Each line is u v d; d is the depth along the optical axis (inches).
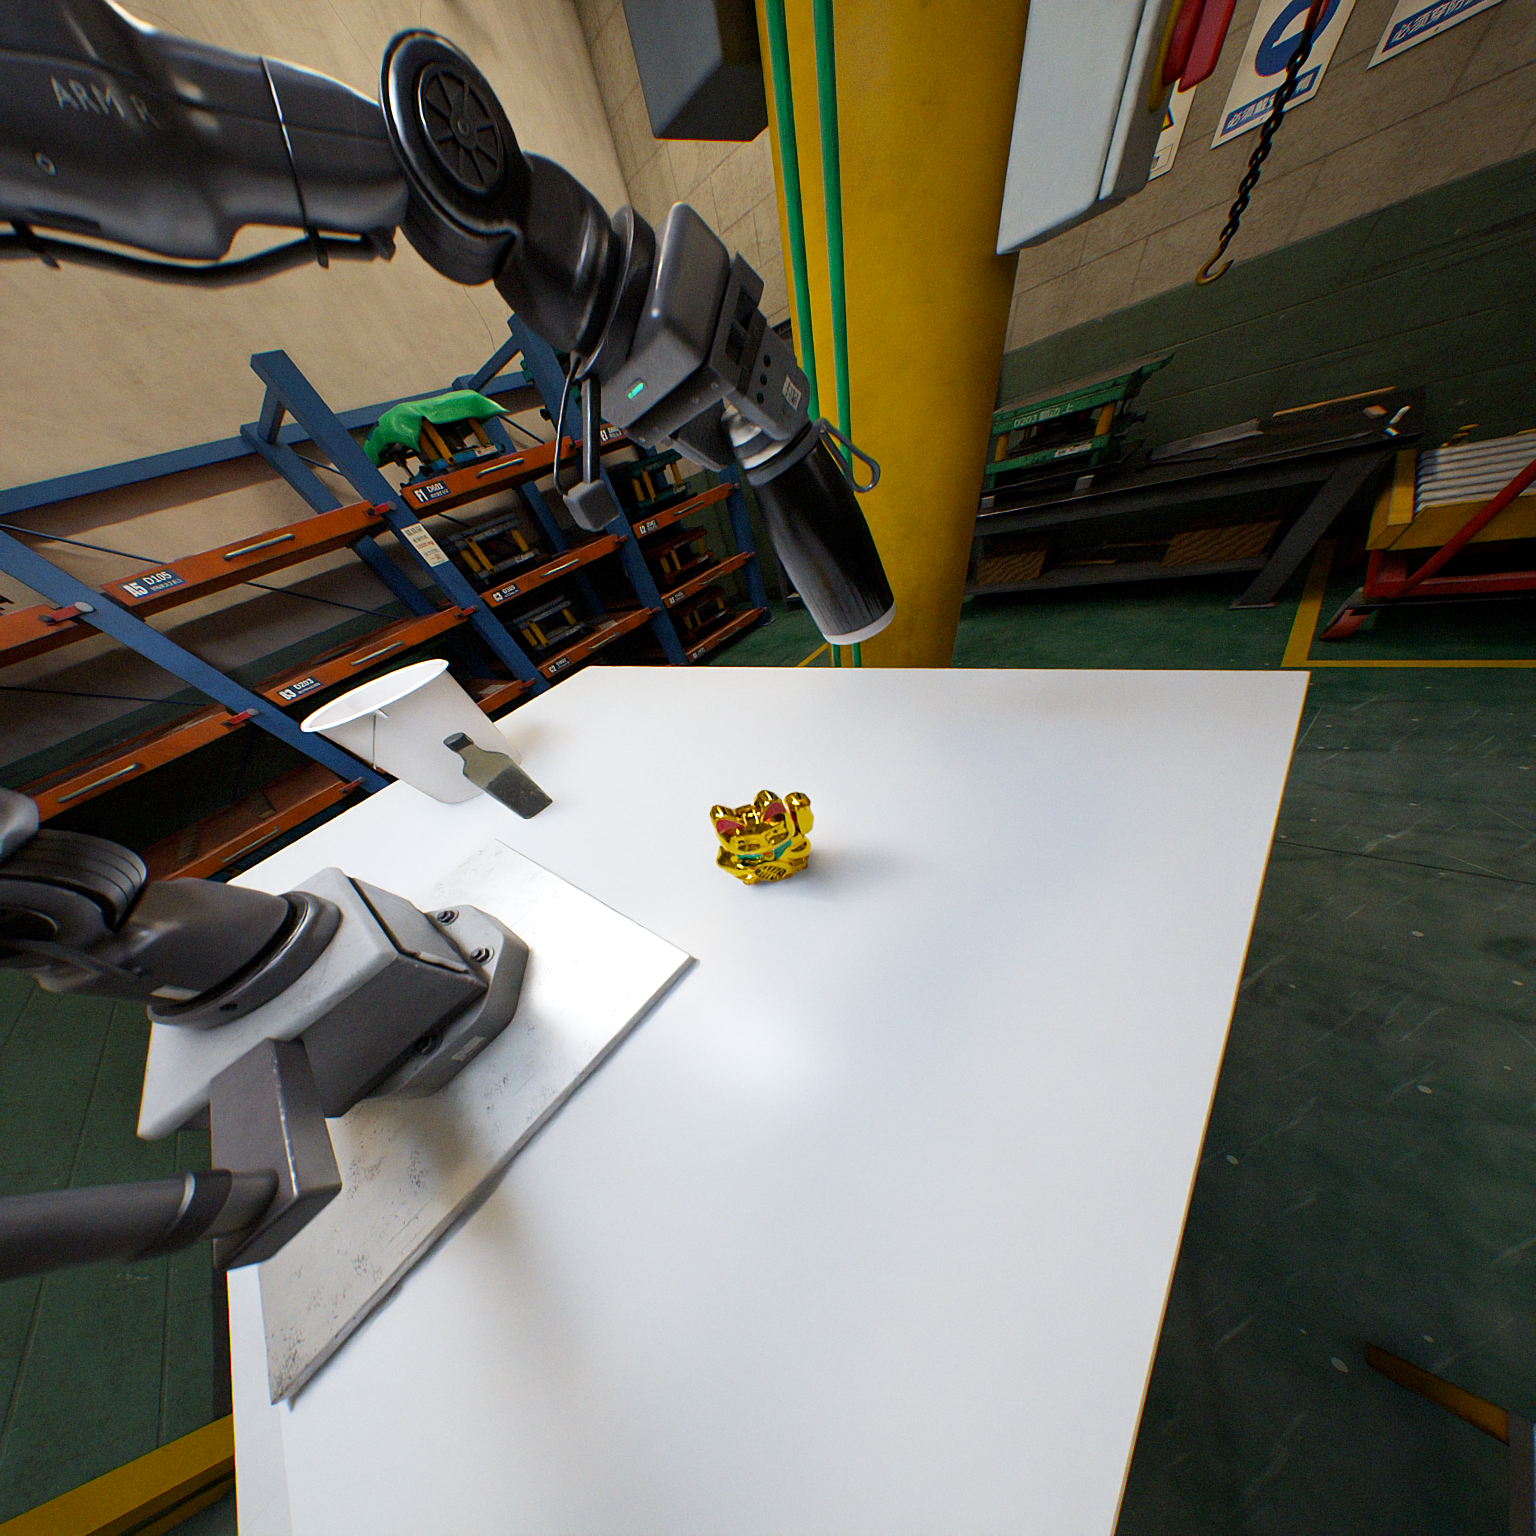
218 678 56.57
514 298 7.96
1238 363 66.28
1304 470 54.81
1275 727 15.90
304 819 69.50
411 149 6.03
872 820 18.53
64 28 4.65
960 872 15.39
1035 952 12.68
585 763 31.12
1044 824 15.81
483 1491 8.45
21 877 8.37
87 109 4.94
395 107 5.79
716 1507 7.56
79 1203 5.78
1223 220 58.28
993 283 19.90
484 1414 9.20
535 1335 9.86
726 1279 9.60
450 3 63.24
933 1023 12.11
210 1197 6.75
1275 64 49.67
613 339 8.18
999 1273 8.52
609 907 18.66
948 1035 11.79
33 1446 24.95
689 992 15.11
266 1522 9.07
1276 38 48.67
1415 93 47.46
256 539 53.95
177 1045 11.27
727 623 124.41
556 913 19.38
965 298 19.93
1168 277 63.62
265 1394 10.61
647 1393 8.74
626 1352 9.25
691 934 16.94
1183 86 15.07
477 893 22.33
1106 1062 10.38
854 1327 8.57
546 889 20.86
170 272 6.38
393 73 5.64
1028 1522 6.66
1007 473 77.21
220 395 63.35
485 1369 9.70
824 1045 12.54
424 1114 14.11
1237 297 62.10
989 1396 7.56
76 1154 38.84
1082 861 14.32
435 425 66.57
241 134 5.58
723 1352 8.84
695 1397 8.52
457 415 65.80
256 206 6.08
